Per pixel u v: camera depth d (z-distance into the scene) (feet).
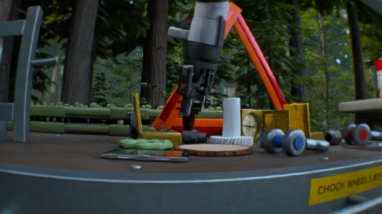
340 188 0.667
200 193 0.575
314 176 0.646
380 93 2.654
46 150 0.955
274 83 2.462
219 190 0.585
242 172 0.671
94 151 1.069
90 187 0.523
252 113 1.894
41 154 0.826
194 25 1.662
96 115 2.371
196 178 0.594
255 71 11.453
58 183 0.507
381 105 2.178
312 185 0.642
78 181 0.518
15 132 1.141
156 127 2.116
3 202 0.467
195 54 1.674
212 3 1.588
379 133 1.363
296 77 10.236
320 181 0.649
